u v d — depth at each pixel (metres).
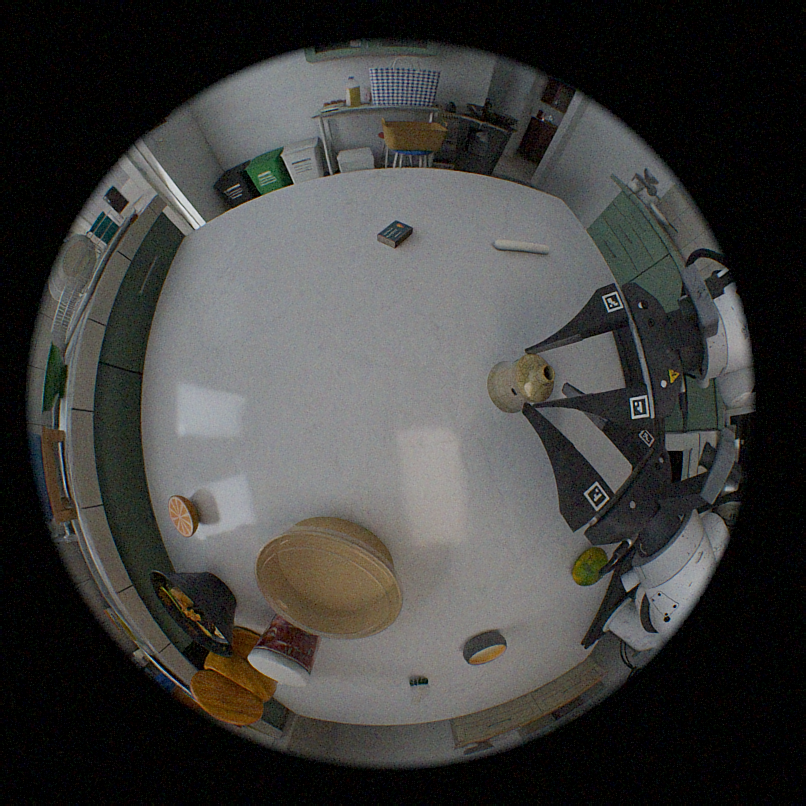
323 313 0.280
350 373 0.271
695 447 0.277
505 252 0.297
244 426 0.263
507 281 0.290
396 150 0.714
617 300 0.111
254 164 0.731
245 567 0.237
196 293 0.289
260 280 0.288
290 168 0.891
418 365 0.273
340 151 0.947
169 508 0.210
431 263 0.291
